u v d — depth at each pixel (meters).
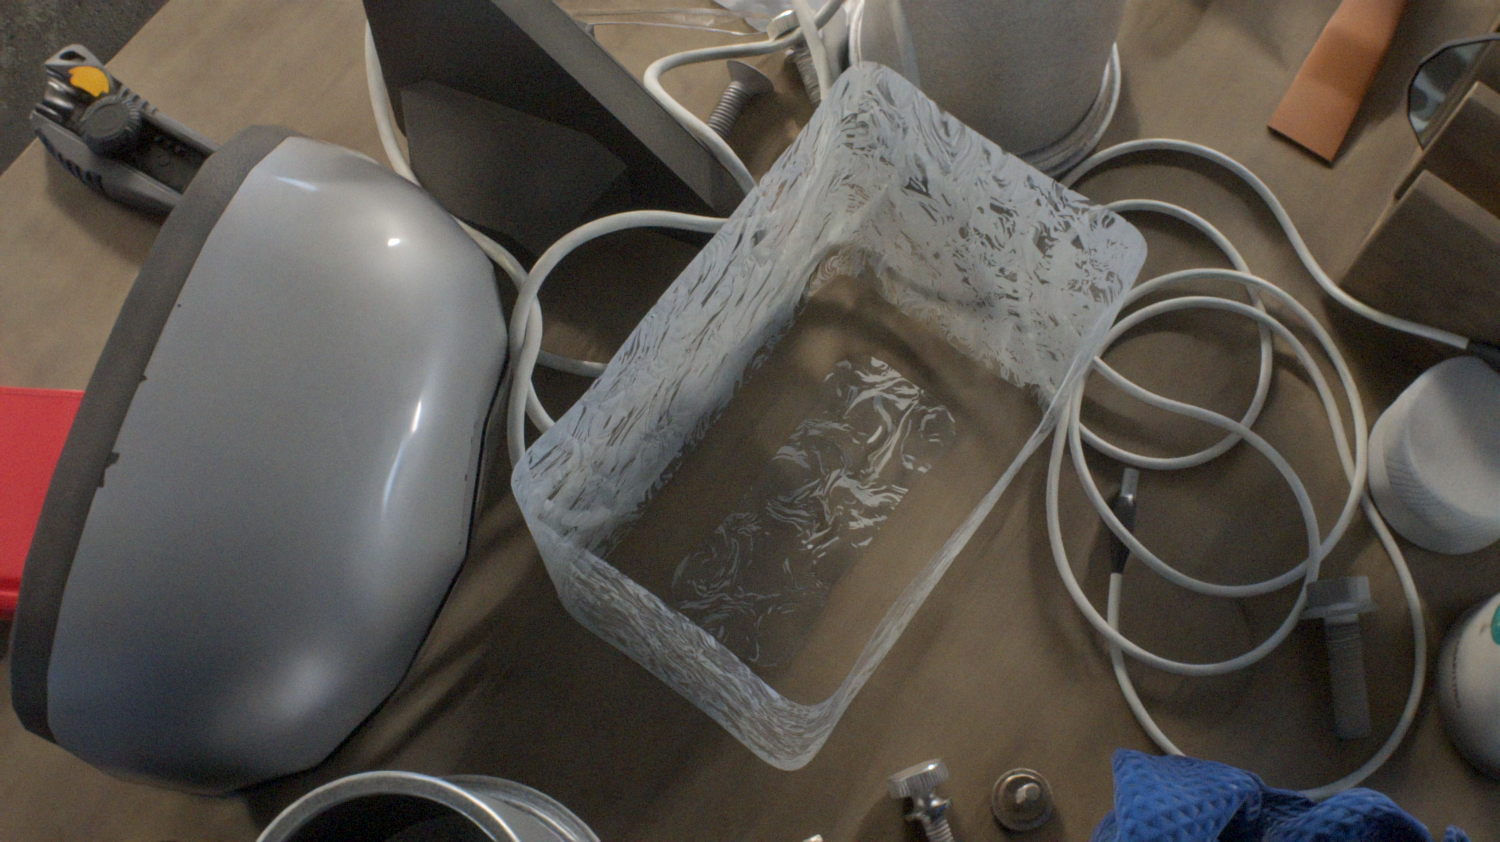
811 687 0.514
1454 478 0.497
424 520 0.445
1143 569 0.528
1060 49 0.506
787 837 0.499
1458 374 0.508
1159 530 0.532
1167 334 0.555
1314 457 0.541
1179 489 0.537
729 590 0.524
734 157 0.530
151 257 0.438
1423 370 0.552
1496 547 0.531
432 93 0.525
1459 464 0.498
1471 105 0.490
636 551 0.529
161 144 0.568
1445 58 0.519
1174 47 0.594
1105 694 0.514
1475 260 0.484
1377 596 0.525
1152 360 0.552
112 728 0.420
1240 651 0.519
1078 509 0.534
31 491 0.517
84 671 0.416
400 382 0.438
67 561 0.417
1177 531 0.532
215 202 0.446
